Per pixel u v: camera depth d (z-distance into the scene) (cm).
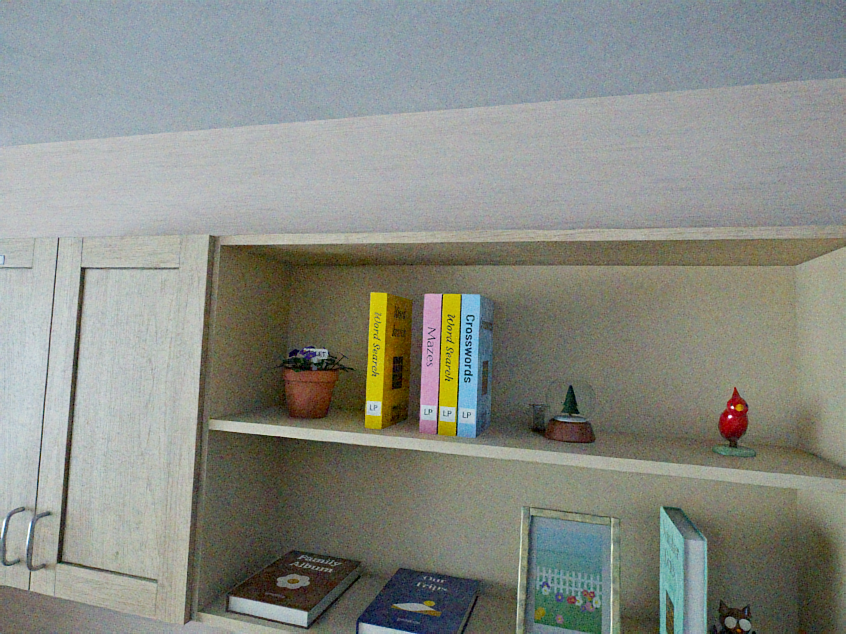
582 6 84.4
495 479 113.9
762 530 100.0
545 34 92.4
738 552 100.8
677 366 105.9
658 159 110.6
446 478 116.8
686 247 88.1
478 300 95.9
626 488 106.8
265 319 120.6
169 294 106.0
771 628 98.5
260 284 118.4
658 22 87.7
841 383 82.8
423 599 102.4
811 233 77.7
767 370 101.6
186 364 102.9
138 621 136.7
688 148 109.2
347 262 122.0
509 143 119.4
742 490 101.3
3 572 111.5
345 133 130.7
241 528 113.5
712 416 103.6
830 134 102.5
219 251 105.0
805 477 75.7
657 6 83.6
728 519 101.6
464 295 96.7
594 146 114.3
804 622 94.8
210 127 140.4
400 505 119.2
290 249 106.9
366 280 125.3
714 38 91.5
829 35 89.3
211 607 102.4
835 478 74.9
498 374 115.3
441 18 89.0
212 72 110.6
